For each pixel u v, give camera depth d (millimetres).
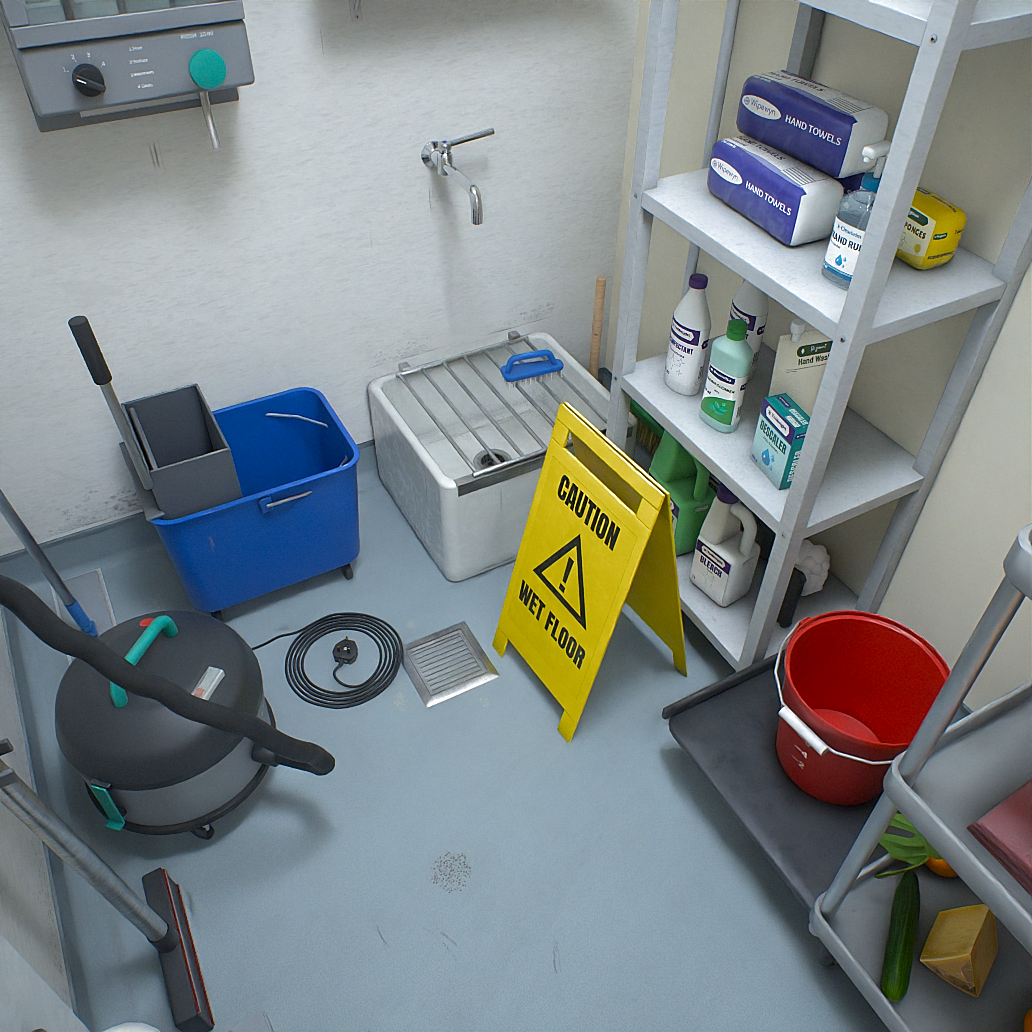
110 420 1931
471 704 1873
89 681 1494
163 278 1798
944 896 1423
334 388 2158
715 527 1801
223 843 1651
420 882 1603
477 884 1601
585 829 1678
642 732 1829
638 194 1570
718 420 1682
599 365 2543
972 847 1069
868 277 1183
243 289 1893
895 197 1106
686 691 1902
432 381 2158
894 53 1428
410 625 2022
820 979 1493
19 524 1721
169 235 1752
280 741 1340
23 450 1879
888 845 1416
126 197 1672
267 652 1964
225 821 1682
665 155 2013
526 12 1820
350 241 1943
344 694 1882
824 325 1283
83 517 2046
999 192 1349
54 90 1376
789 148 1425
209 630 1592
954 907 1411
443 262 2088
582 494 1626
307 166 1798
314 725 1833
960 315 1477
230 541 1844
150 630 1498
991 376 1463
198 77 1429
